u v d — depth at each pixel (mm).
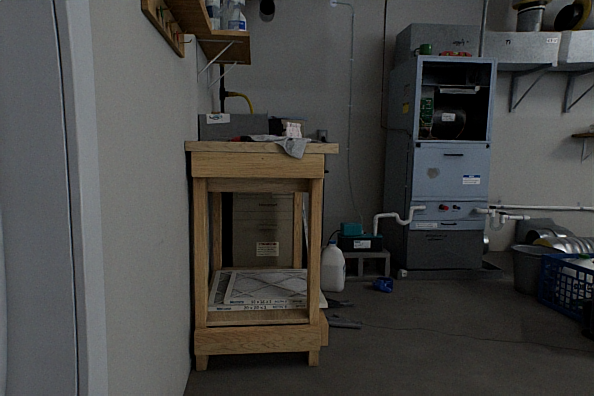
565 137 3433
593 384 1534
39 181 519
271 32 3079
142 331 873
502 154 3395
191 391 1394
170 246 1157
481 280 2681
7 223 521
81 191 529
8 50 497
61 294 540
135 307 822
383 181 3319
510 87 3329
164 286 1083
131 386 799
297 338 1508
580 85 3387
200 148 1382
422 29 2764
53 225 527
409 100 2710
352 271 2713
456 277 2691
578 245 2725
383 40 3166
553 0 3275
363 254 2578
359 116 3230
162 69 1057
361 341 1783
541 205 3490
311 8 3087
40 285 535
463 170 2686
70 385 556
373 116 3242
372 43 3168
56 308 541
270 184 1552
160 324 1040
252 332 1487
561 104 3392
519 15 2980
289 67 3125
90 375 562
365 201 3324
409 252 2741
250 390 1405
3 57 498
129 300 782
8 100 504
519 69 3116
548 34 2887
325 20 3109
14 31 496
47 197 522
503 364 1618
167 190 1115
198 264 1472
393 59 3201
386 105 3241
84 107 538
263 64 3102
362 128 3245
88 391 562
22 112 507
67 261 535
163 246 1069
